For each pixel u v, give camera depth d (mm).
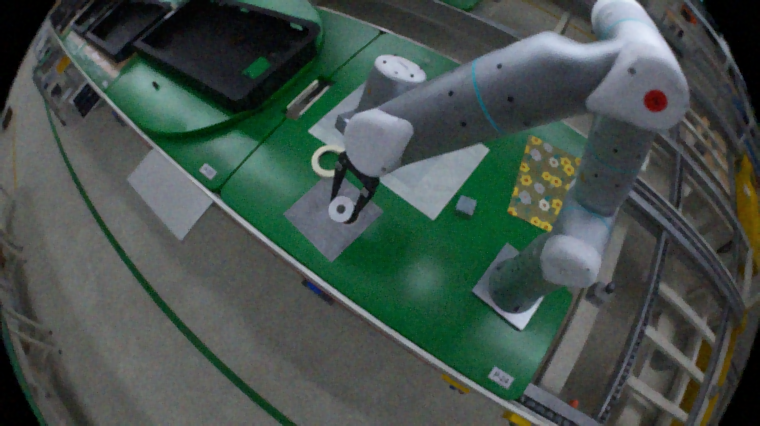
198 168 1108
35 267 1759
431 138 445
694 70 2730
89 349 1573
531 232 1015
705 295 1078
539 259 650
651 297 961
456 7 1454
